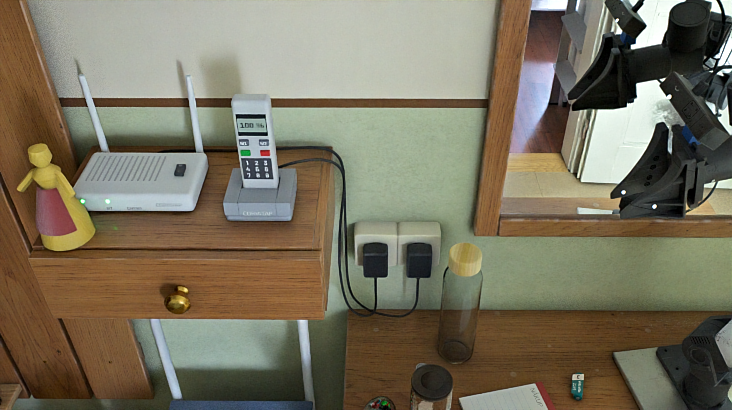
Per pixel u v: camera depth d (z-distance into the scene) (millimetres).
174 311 879
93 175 947
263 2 919
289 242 885
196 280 888
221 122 1038
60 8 927
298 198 959
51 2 921
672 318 1273
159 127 1045
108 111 1027
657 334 1242
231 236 895
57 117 998
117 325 1282
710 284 1245
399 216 1151
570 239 1180
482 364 1189
